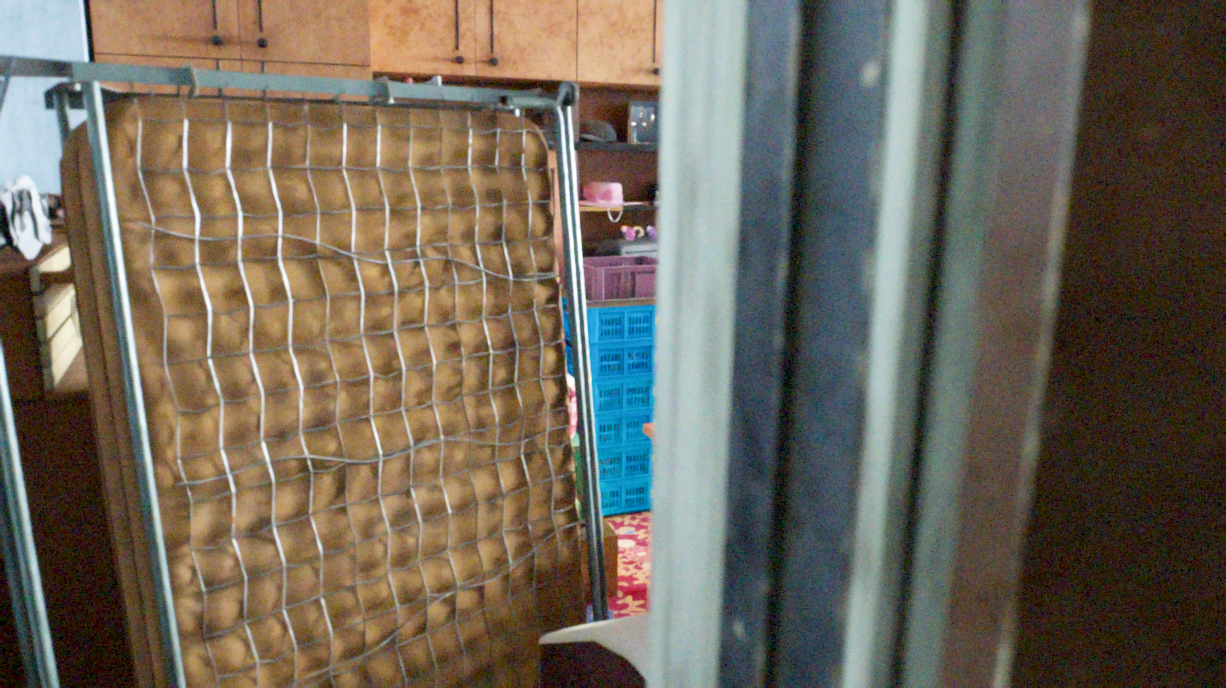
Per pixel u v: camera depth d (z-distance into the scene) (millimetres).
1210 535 319
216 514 1312
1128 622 320
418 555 1561
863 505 381
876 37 345
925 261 356
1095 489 303
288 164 1373
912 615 401
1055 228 280
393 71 3331
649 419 3037
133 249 1216
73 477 1485
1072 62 269
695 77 460
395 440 1524
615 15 3675
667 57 487
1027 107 291
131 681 1594
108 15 2739
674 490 516
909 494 385
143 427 1217
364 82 1428
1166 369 299
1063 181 276
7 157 2673
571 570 1829
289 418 1383
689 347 491
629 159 4275
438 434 1593
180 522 1274
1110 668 323
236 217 1322
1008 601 308
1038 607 309
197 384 1283
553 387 1770
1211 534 319
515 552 1730
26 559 1119
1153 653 326
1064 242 280
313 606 1425
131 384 1204
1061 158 276
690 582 517
